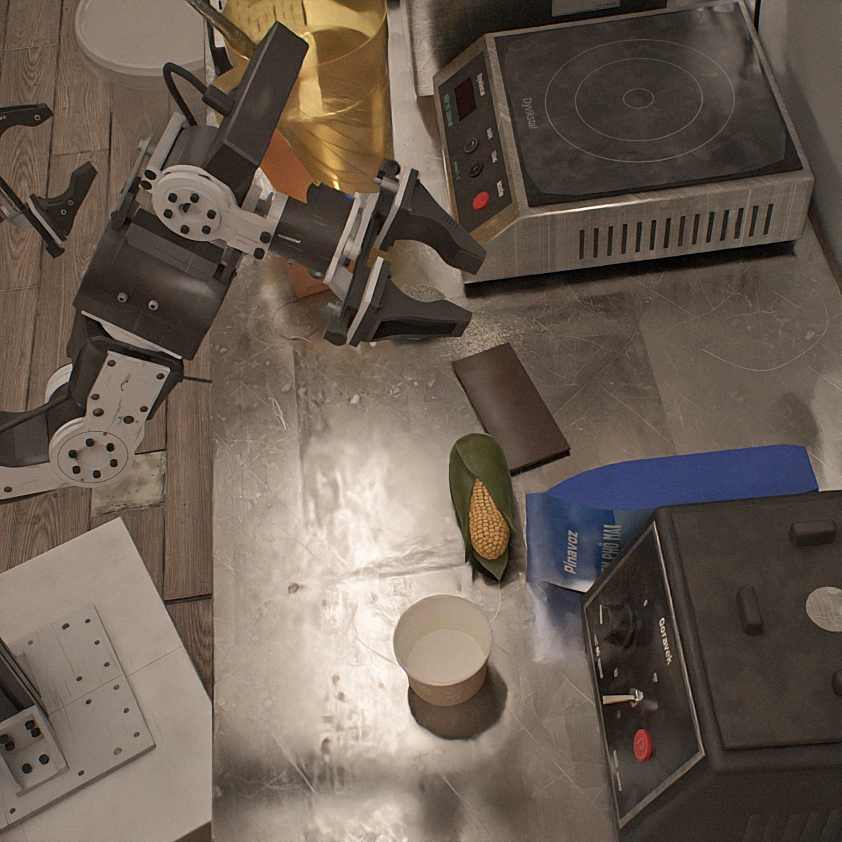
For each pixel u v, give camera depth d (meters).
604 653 1.094
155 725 1.522
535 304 1.443
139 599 1.629
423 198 0.895
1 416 0.942
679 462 1.121
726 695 0.935
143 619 1.610
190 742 1.505
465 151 1.499
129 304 0.864
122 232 0.845
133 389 0.887
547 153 1.436
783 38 1.557
